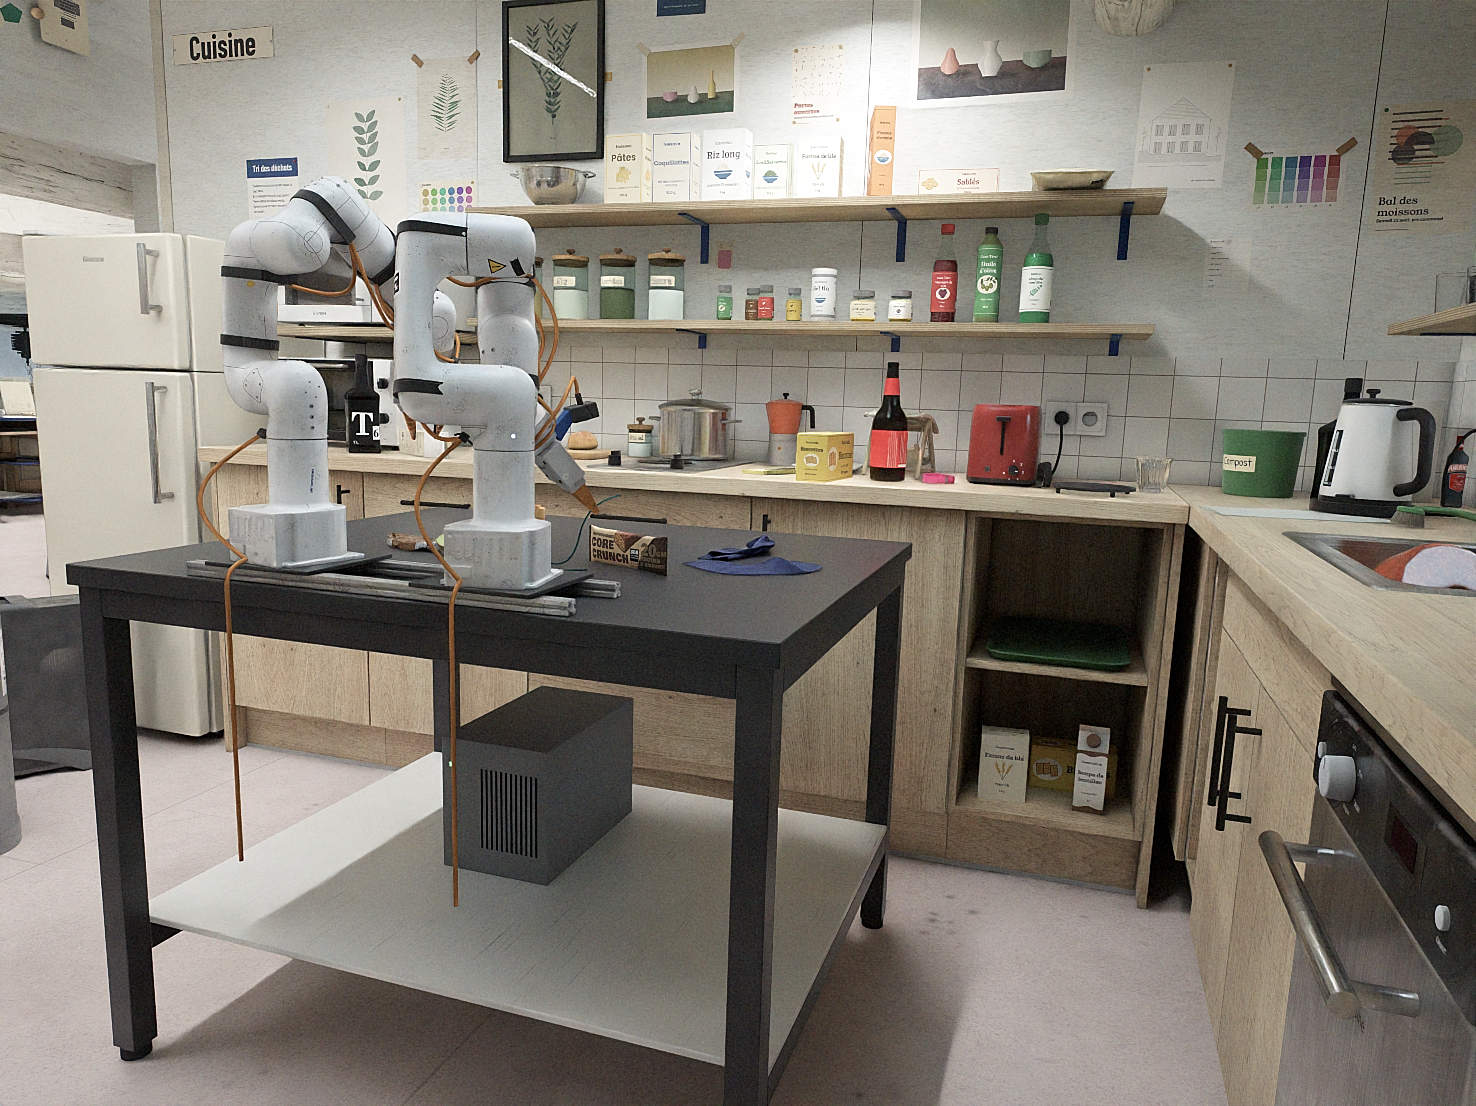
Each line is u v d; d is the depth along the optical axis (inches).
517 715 75.89
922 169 99.83
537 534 51.29
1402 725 27.97
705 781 102.49
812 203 101.90
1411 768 30.43
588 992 57.71
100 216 221.56
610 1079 64.19
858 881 72.10
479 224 50.99
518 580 50.53
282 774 112.28
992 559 109.70
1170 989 76.21
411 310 50.02
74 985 72.22
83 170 174.08
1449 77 91.65
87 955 76.01
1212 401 101.15
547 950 61.90
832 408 113.14
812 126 109.74
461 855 71.83
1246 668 60.22
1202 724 81.61
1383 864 31.46
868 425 112.16
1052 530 107.33
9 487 326.19
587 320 111.31
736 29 110.75
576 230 119.94
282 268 55.15
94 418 116.25
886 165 101.48
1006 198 96.19
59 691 109.51
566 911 66.61
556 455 58.21
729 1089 50.39
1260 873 51.76
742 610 52.46
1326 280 96.93
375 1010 70.48
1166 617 84.21
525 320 55.33
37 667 107.79
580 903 67.71
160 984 72.68
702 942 63.38
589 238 119.58
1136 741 93.47
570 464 58.67
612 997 57.31
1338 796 35.22
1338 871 36.67
